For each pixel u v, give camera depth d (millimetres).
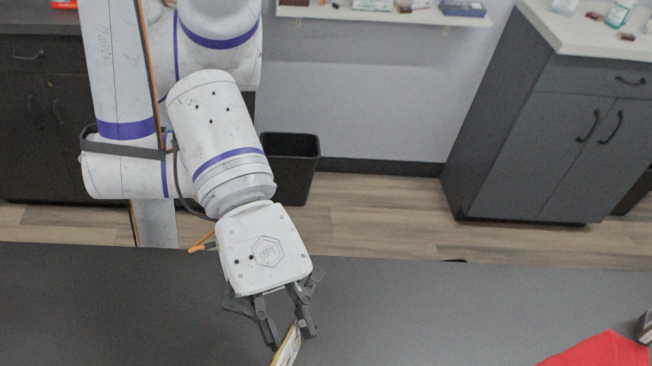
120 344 694
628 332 726
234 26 819
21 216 2220
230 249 562
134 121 642
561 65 1582
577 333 723
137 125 648
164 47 894
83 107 1781
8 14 1557
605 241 2201
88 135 691
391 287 774
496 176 1964
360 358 688
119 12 558
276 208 572
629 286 787
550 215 2118
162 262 798
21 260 794
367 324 726
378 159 2397
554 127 1769
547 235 2216
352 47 1965
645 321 713
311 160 2058
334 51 1982
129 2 558
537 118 1744
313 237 2170
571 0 1601
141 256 805
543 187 1996
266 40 1960
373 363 683
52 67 1659
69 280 769
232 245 550
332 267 799
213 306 742
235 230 555
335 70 2048
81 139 661
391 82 2077
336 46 1965
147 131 663
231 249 550
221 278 778
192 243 2129
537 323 734
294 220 2239
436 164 2402
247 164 552
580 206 2067
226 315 731
